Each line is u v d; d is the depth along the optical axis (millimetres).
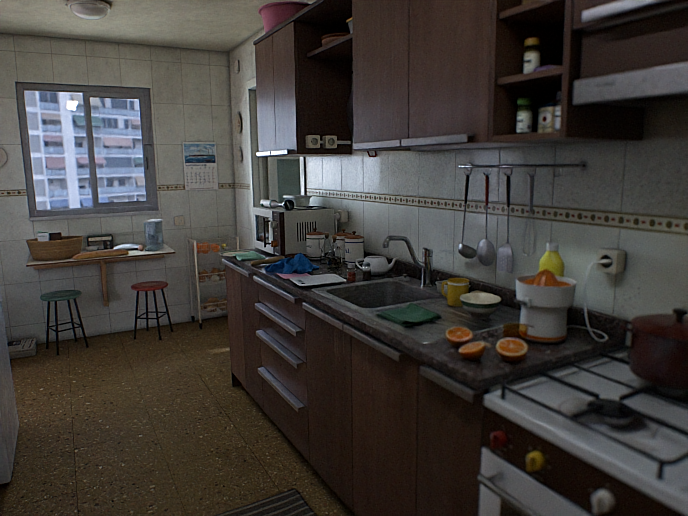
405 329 1640
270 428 2832
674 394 1233
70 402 3159
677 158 1364
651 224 1444
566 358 1410
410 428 1575
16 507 2161
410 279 2331
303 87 2682
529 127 1477
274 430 2810
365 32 2032
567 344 1489
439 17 1645
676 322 1217
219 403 3139
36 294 4179
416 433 1549
